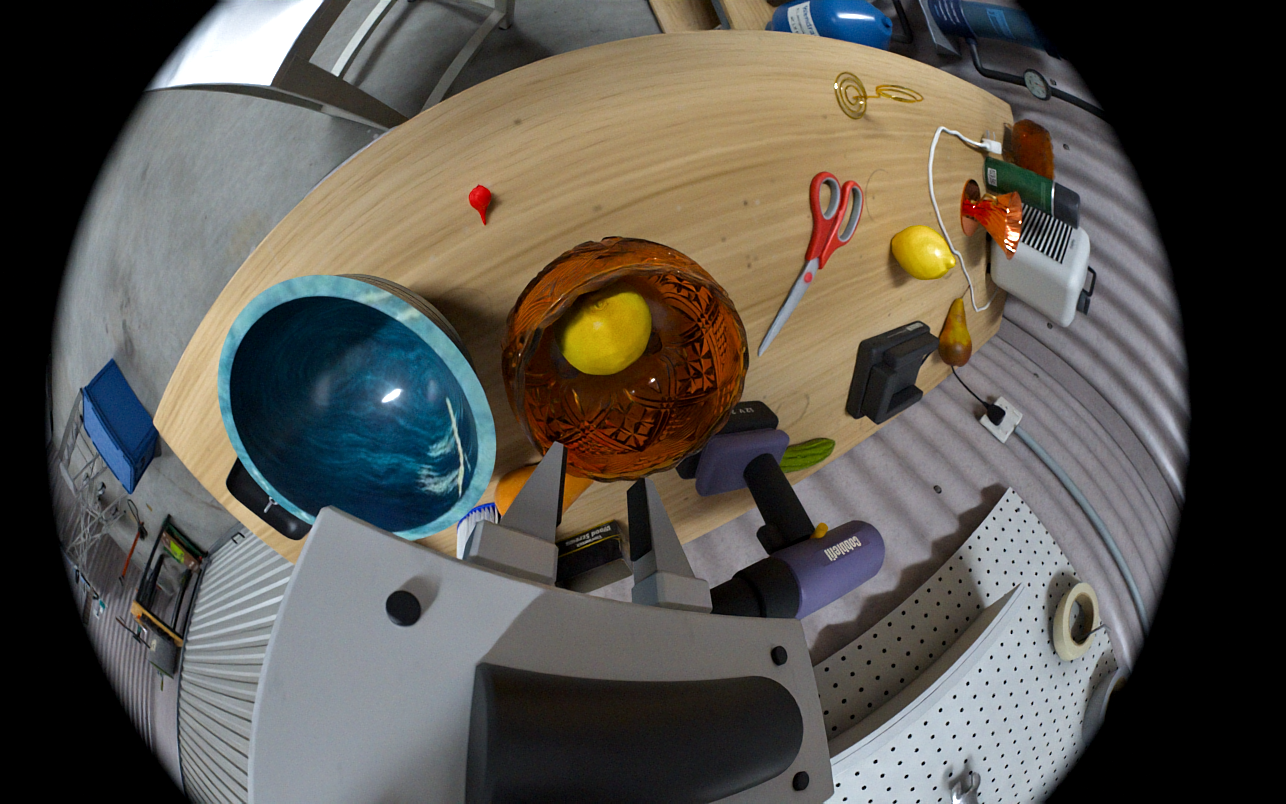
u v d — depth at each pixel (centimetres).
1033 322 41.4
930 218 29.3
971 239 33.1
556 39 62.1
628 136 19.8
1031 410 38.7
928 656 24.7
